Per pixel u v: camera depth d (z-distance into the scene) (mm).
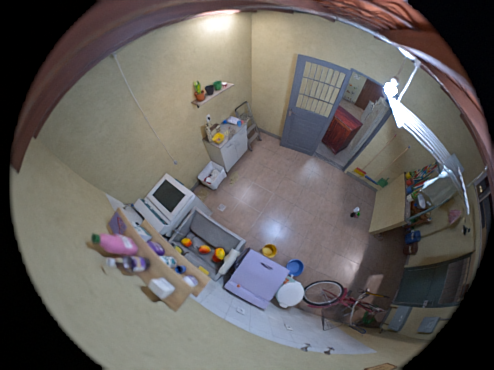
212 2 378
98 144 824
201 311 624
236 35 1352
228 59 1605
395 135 1526
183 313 504
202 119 1979
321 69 1562
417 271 1286
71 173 588
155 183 1782
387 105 1714
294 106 2245
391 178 2149
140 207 1507
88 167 798
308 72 1720
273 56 1755
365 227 2332
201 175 2672
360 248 2143
